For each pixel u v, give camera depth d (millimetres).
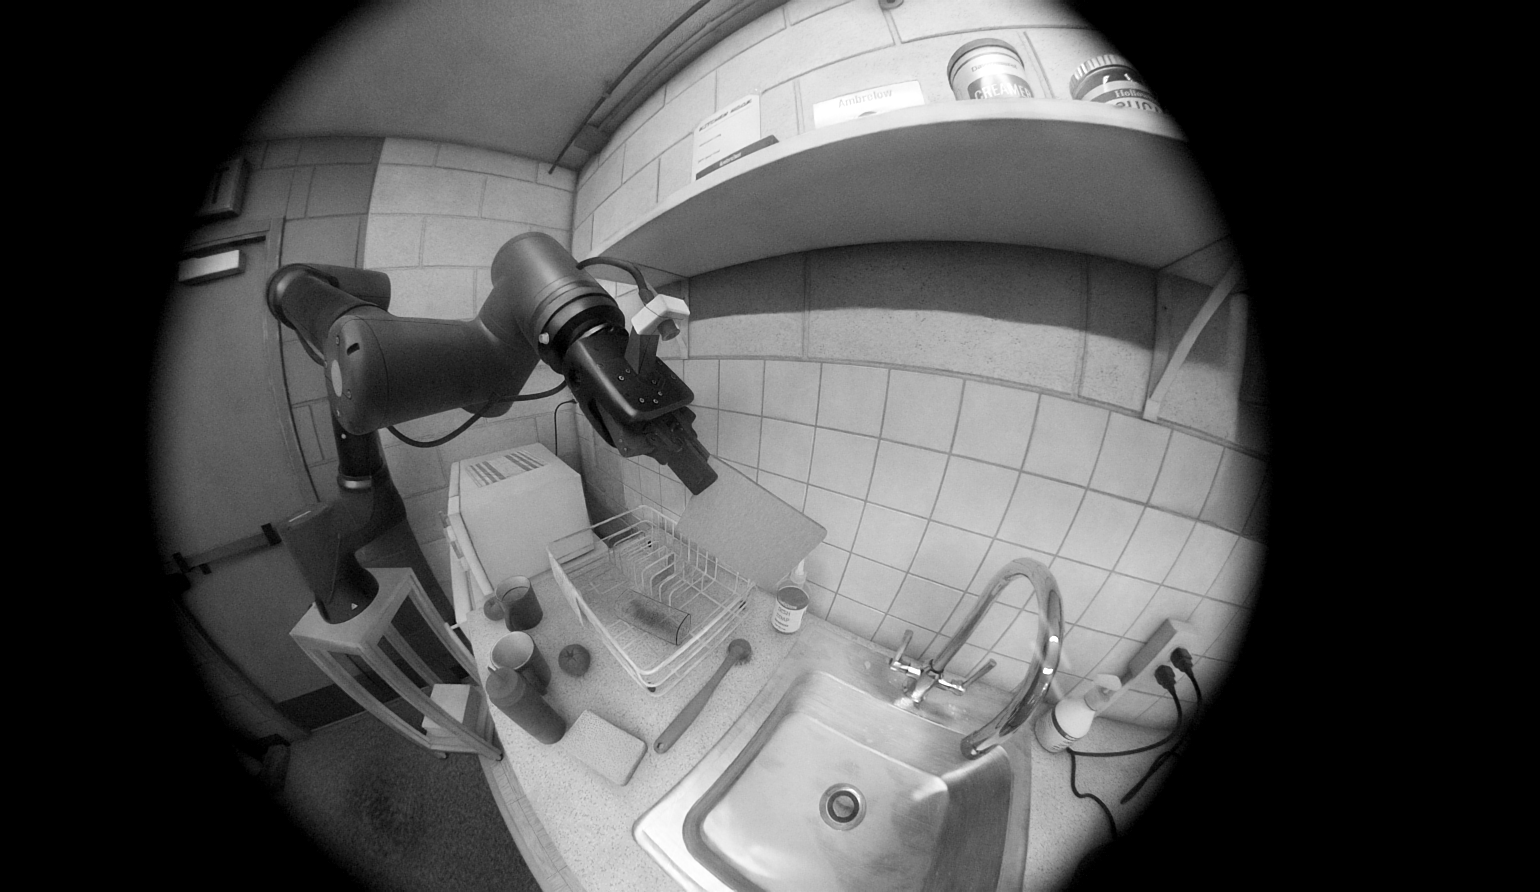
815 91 233
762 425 502
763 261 416
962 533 294
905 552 360
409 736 323
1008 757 122
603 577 606
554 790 166
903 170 137
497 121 392
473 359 206
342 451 324
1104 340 119
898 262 280
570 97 396
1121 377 111
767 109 297
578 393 209
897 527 365
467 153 451
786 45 203
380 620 333
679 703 328
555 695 308
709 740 270
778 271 404
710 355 549
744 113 325
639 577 618
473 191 540
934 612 330
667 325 201
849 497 415
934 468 314
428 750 364
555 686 324
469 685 623
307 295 105
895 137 105
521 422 954
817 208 234
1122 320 94
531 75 274
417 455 657
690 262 440
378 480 421
